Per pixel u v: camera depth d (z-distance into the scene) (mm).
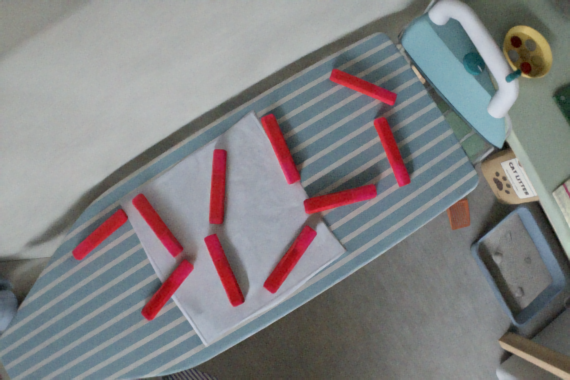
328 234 562
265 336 1402
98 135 452
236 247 561
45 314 549
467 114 576
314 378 1386
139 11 295
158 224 550
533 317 1307
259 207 566
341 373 1387
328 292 1418
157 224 550
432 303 1413
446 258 1430
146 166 573
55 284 554
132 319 550
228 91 572
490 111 531
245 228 563
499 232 1399
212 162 564
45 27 65
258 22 428
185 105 529
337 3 486
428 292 1417
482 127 570
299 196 568
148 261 559
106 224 550
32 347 544
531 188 1196
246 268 558
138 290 554
